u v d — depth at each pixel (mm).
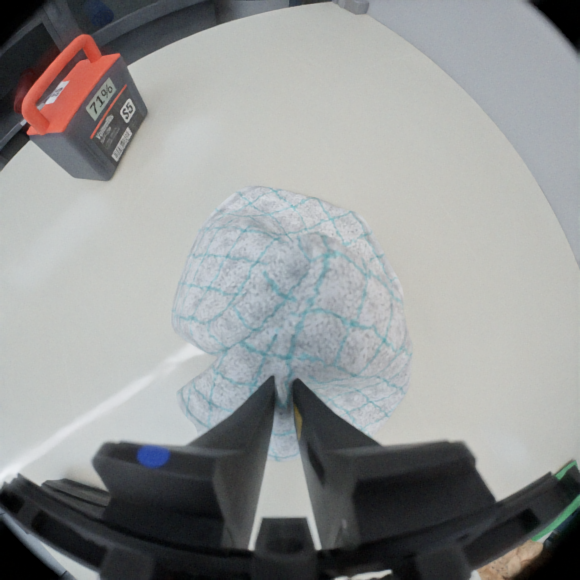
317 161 224
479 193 236
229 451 57
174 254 203
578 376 216
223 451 56
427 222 224
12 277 185
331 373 118
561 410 206
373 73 253
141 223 205
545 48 116
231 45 247
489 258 225
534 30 110
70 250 196
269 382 109
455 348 208
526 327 218
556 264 236
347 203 220
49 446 163
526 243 234
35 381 173
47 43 551
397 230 220
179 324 162
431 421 196
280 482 181
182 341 193
